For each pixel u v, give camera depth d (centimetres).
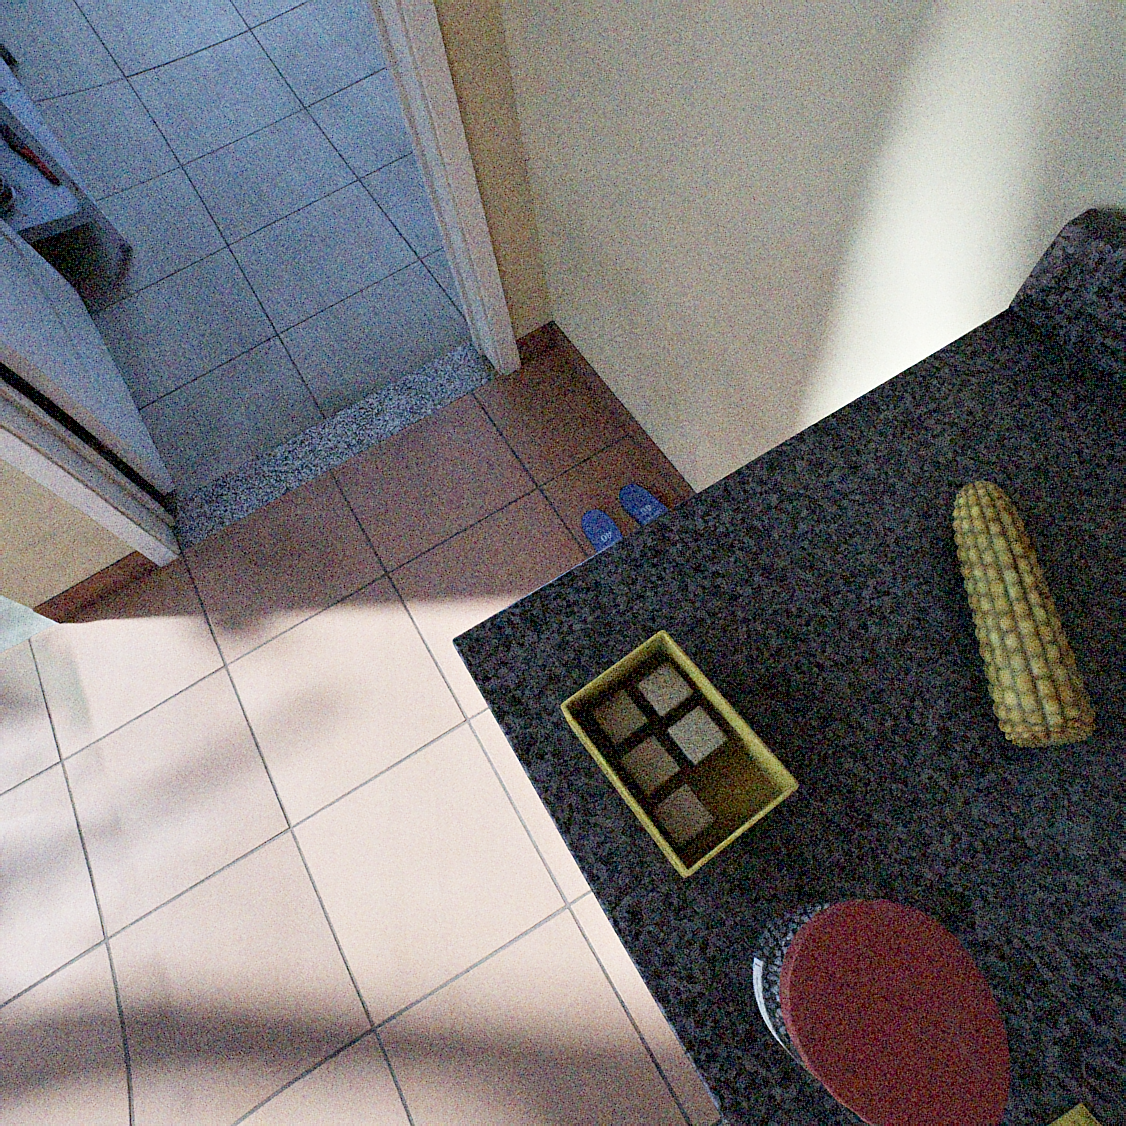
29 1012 131.3
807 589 49.4
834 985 28.6
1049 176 52.8
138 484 178.0
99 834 142.6
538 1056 117.5
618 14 86.3
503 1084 116.5
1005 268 58.2
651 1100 113.0
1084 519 48.9
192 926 133.0
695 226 95.4
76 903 137.7
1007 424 52.6
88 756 149.8
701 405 123.5
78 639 161.9
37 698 157.0
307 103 234.0
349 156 220.5
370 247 202.1
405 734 142.9
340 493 168.8
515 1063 117.5
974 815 42.3
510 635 50.9
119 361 196.7
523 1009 120.6
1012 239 56.6
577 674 49.1
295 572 161.6
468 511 162.4
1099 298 50.9
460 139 122.9
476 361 179.8
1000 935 39.7
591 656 49.5
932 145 58.6
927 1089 27.0
